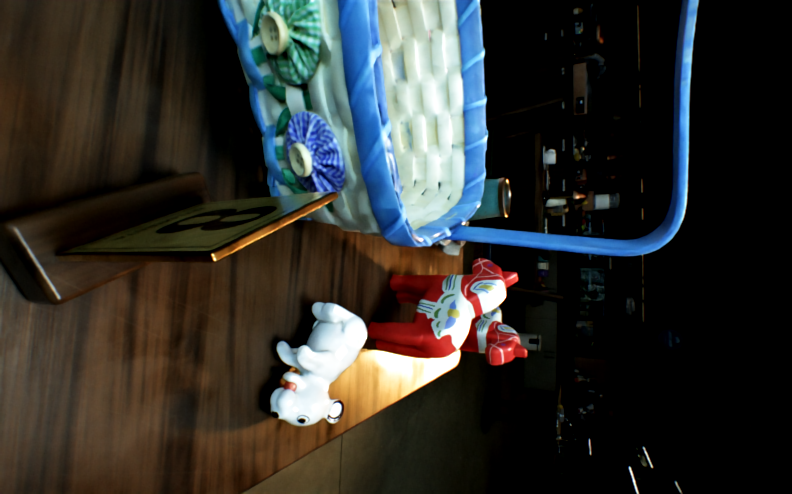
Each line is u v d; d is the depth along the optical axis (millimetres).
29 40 140
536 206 2077
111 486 166
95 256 122
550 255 6312
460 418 3394
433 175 309
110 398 166
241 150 232
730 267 4802
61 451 150
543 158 2125
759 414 4858
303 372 261
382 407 400
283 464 265
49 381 146
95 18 160
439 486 2884
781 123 4245
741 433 4640
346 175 188
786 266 4118
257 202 157
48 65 146
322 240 306
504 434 5483
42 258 129
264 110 218
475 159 295
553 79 4024
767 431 4610
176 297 194
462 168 300
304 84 187
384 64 289
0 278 134
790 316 4066
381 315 398
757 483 4865
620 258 8126
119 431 169
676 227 189
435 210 282
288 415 238
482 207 341
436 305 368
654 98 6785
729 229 4834
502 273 393
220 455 218
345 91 162
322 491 1552
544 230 2275
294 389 248
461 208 278
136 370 176
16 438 137
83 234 139
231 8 203
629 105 8408
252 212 139
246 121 235
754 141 5019
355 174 186
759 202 4889
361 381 361
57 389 149
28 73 140
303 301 285
